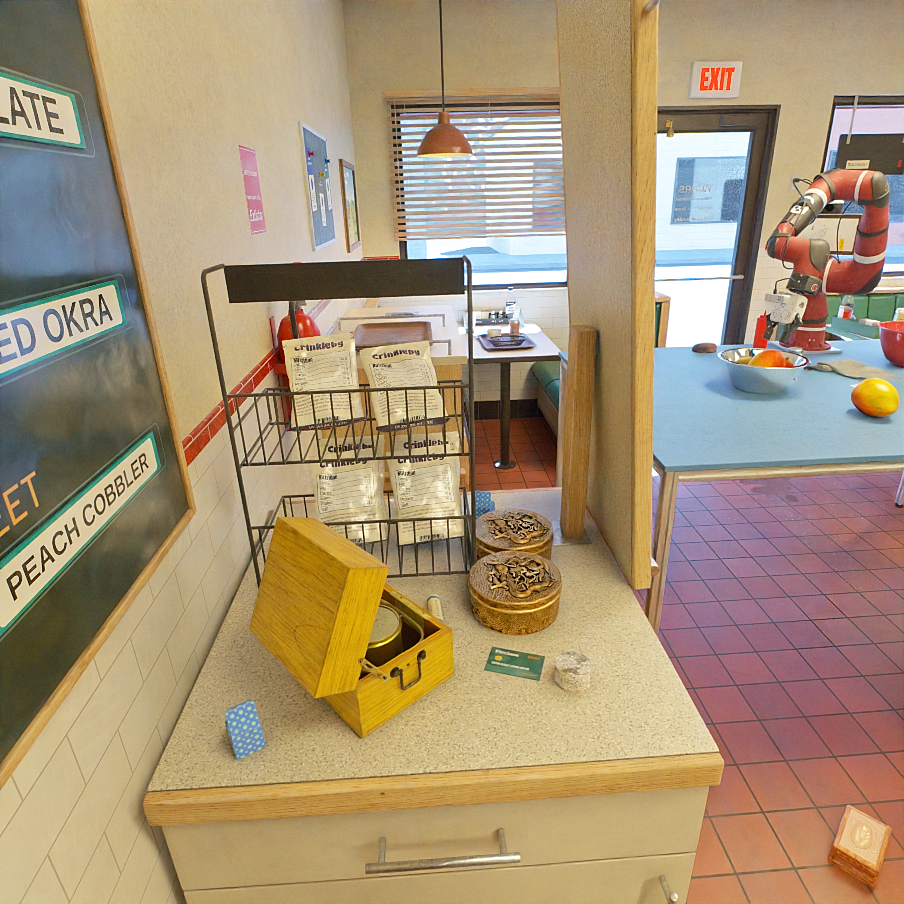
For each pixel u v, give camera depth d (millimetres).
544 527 1177
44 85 609
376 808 748
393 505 1421
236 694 882
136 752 759
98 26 747
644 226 841
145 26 881
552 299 4282
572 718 825
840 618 2354
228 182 1244
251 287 975
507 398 3613
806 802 1646
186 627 932
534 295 4264
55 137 618
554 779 746
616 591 1088
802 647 2211
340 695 814
